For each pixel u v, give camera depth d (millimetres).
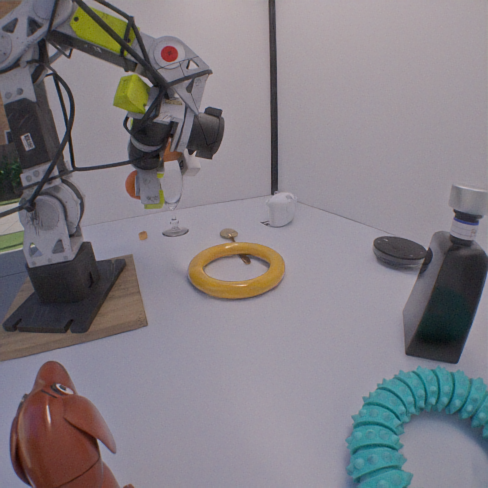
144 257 464
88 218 661
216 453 146
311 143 734
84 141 593
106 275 348
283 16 685
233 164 846
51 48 466
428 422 150
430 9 330
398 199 519
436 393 148
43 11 167
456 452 121
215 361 235
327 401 186
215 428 166
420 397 147
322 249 485
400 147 485
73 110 224
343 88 577
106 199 673
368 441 122
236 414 178
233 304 327
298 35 656
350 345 247
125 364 223
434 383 152
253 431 164
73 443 72
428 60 373
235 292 328
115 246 516
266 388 203
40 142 220
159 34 591
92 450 78
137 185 350
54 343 226
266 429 165
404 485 91
